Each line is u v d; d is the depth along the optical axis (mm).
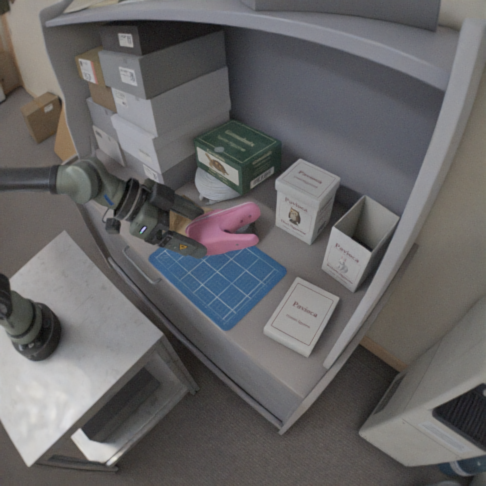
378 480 931
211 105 849
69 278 872
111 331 768
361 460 1002
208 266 802
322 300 701
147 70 635
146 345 746
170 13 358
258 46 762
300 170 781
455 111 192
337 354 559
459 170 601
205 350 1180
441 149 221
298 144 904
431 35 290
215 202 937
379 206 711
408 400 764
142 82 646
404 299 992
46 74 2487
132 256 1079
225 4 340
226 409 1184
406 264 762
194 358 1330
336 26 249
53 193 418
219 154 769
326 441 1074
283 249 832
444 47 252
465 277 744
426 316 950
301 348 633
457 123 197
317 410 1164
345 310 715
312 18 270
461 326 727
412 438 747
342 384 1227
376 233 767
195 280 777
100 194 451
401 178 715
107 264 1656
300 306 694
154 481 972
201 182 918
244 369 900
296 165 794
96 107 961
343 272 728
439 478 872
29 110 2389
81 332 762
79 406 633
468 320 692
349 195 881
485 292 706
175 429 1126
